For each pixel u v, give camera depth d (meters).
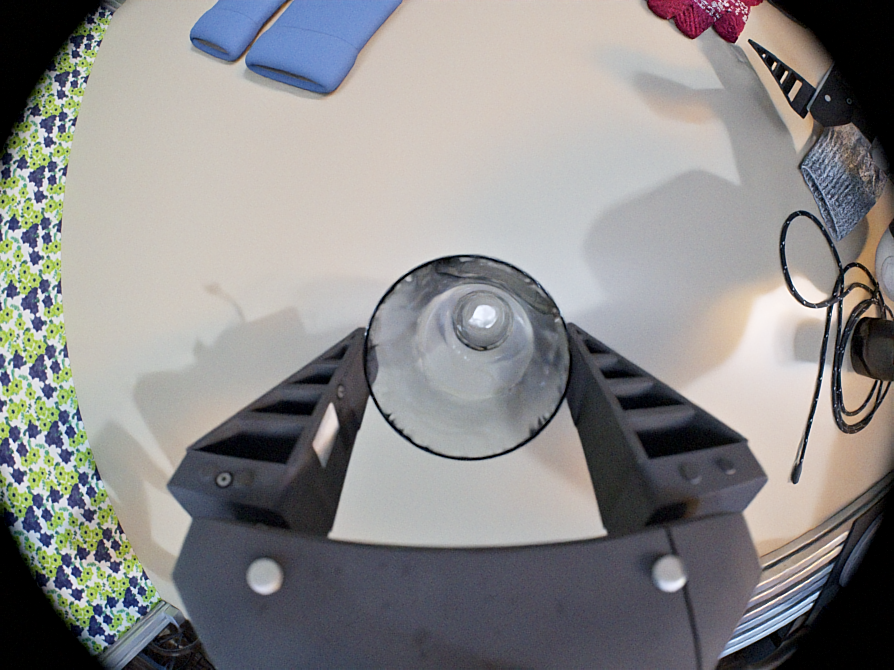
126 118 0.288
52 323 0.321
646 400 0.093
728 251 0.216
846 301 0.193
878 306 0.180
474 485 0.266
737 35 0.173
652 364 0.236
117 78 0.288
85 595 0.238
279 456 0.091
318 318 0.270
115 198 0.300
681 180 0.217
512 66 0.225
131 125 0.287
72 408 0.344
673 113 0.210
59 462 0.293
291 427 0.084
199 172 0.275
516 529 0.266
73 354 0.346
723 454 0.061
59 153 0.295
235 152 0.267
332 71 0.221
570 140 0.227
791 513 0.222
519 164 0.235
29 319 0.274
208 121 0.268
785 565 0.197
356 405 0.112
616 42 0.208
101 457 0.358
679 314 0.229
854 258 0.185
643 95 0.212
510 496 0.263
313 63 0.215
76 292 0.331
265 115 0.259
